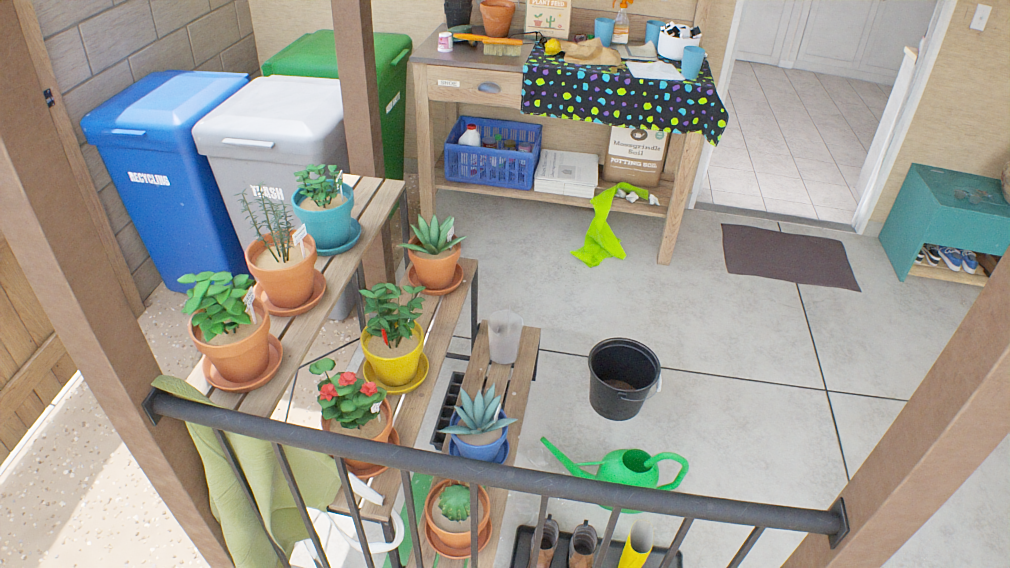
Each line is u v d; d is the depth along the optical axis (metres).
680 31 2.375
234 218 2.117
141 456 1.057
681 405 2.168
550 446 1.763
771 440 2.051
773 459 1.989
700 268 2.806
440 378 2.229
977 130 2.611
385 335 1.399
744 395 2.211
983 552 1.684
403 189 1.790
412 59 2.371
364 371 1.526
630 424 2.096
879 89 4.941
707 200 3.284
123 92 2.074
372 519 1.262
